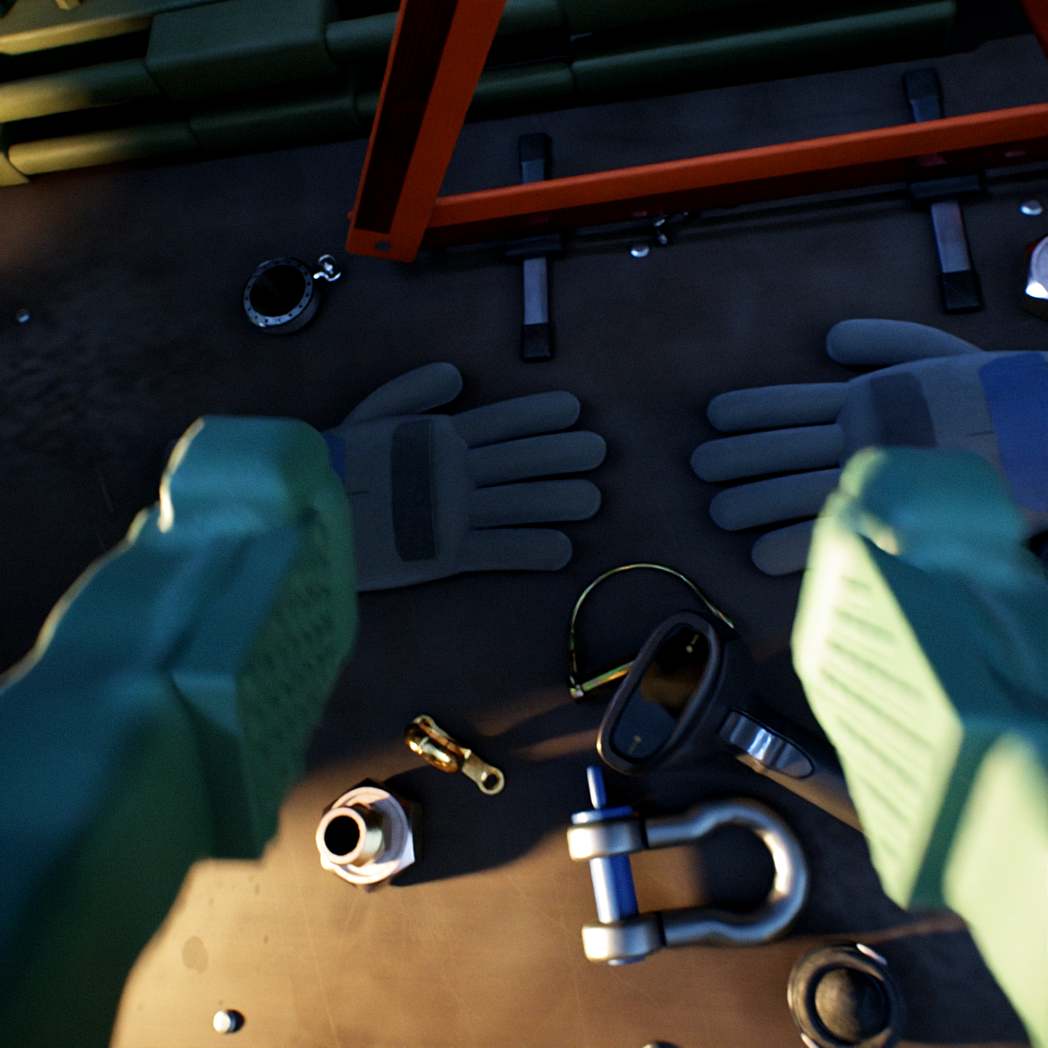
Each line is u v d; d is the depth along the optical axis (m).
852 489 0.101
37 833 0.062
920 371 0.456
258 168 0.631
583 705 0.468
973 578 0.091
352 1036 0.442
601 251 0.550
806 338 0.504
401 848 0.446
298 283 0.573
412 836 0.449
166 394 0.587
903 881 0.080
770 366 0.504
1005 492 0.093
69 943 0.057
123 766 0.067
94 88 0.583
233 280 0.605
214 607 0.082
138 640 0.081
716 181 0.503
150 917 0.070
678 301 0.529
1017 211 0.501
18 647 0.552
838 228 0.521
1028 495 0.423
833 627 0.101
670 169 0.494
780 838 0.414
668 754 0.365
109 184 0.657
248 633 0.079
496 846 0.456
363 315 0.573
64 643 0.080
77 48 0.609
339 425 0.529
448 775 0.472
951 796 0.075
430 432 0.507
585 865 0.444
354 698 0.496
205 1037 0.457
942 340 0.463
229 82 0.576
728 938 0.403
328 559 0.101
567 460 0.492
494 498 0.488
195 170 0.643
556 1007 0.427
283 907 0.469
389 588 0.499
